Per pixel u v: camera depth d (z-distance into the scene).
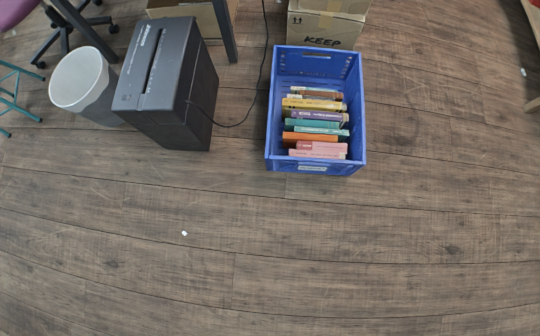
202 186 1.013
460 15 1.200
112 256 0.957
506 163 1.047
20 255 0.940
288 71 1.103
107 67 0.822
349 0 0.778
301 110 0.908
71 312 0.906
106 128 1.052
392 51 1.134
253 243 0.978
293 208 1.002
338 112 0.926
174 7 0.904
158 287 0.941
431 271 0.962
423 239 0.984
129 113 0.651
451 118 1.079
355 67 0.928
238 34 1.137
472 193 1.020
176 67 0.654
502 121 1.086
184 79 0.691
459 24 1.187
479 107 1.095
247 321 0.926
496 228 0.992
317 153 0.897
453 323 0.921
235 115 1.064
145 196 1.002
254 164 1.030
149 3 0.916
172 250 0.968
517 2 1.263
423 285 0.952
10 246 0.945
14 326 0.873
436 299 0.941
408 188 1.021
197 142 0.913
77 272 0.939
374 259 0.971
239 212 0.997
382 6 1.186
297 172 1.015
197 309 0.930
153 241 0.972
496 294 0.939
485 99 1.104
